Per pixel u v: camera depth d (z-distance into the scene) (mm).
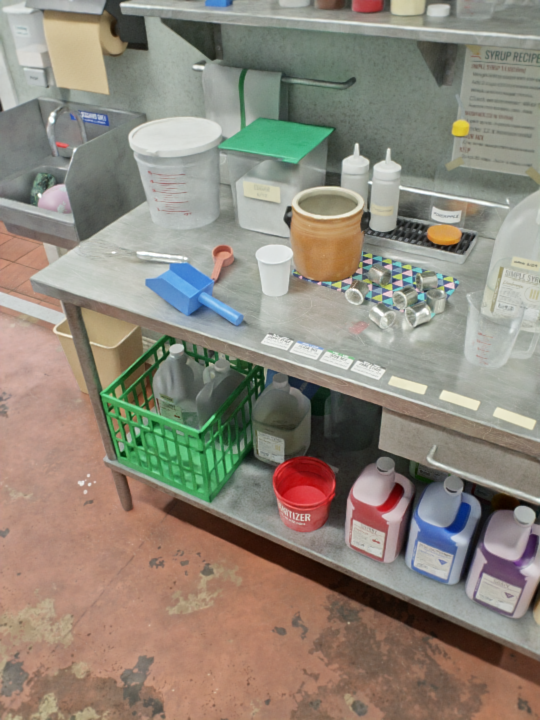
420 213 1612
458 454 1159
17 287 3153
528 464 1092
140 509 2072
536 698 1581
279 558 1914
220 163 1826
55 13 1709
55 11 1709
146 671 1665
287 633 1732
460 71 1430
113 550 1955
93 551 1955
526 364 1191
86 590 1853
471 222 1560
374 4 1274
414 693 1600
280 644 1709
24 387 2563
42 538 1998
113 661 1689
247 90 1627
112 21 1689
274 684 1629
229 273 1478
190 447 1653
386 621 1749
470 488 1732
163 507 2076
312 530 1683
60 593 1848
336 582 1846
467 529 1460
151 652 1704
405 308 1323
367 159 1663
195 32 1597
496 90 1415
